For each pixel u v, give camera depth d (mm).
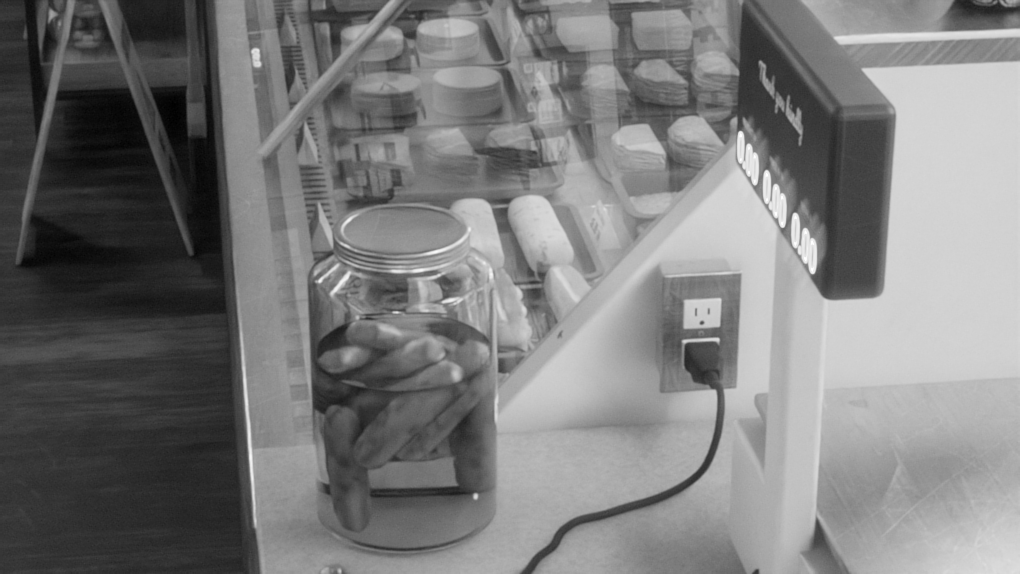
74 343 4374
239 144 3283
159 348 4354
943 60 2016
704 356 2014
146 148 5337
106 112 5563
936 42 2009
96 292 4591
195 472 3908
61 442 4007
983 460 1724
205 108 5104
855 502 1666
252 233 2982
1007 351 2140
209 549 3674
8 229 4890
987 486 1687
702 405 2119
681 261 2052
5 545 3685
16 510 3789
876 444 1747
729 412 2126
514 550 1892
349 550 1892
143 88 4762
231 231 2992
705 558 1880
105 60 5441
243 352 2657
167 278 4654
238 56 3647
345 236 1834
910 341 2122
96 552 3665
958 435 1761
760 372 2114
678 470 2017
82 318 4478
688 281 2016
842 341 2113
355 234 1838
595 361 2087
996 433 1764
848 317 2104
